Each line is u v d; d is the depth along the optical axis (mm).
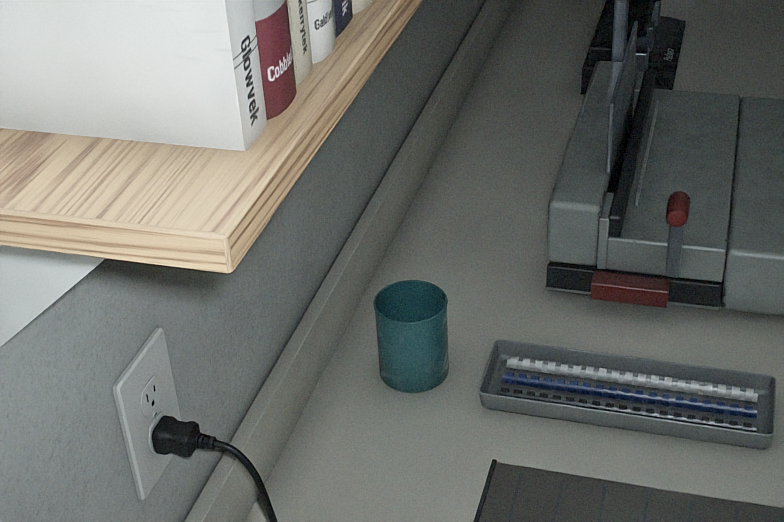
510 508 1083
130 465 944
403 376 1294
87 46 526
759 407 1251
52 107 550
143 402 939
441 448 1229
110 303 882
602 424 1240
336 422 1273
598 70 1676
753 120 1607
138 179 515
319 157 1309
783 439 1212
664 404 1254
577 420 1247
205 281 1046
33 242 504
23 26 530
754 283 1356
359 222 1467
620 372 1310
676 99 1673
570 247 1401
